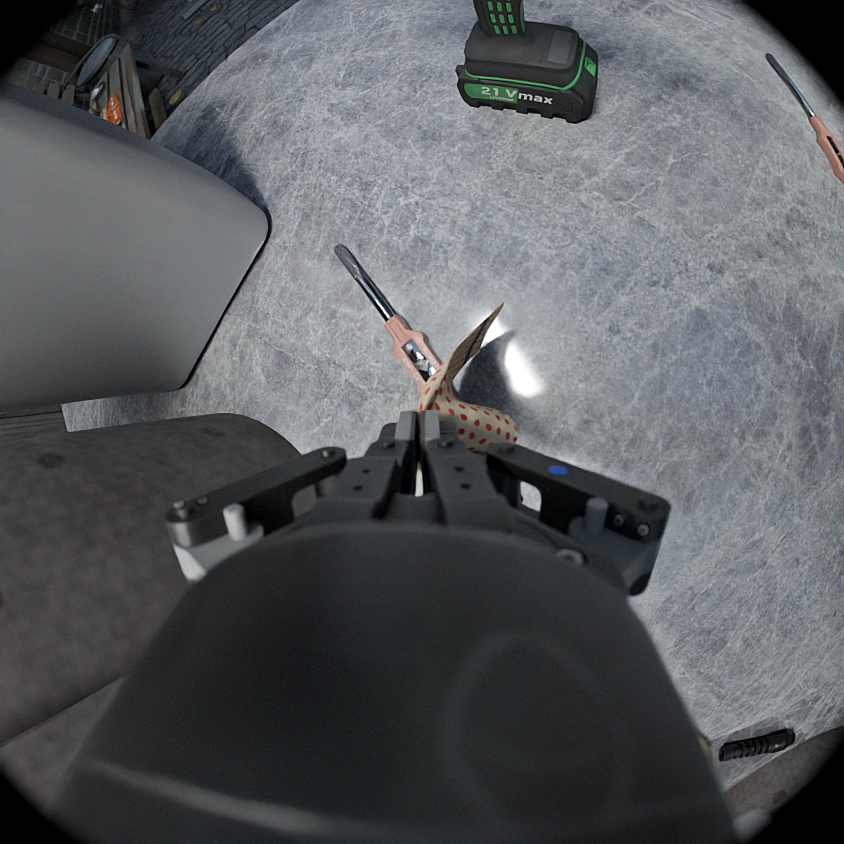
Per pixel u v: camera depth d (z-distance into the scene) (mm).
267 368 397
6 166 113
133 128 974
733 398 254
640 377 282
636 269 272
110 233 224
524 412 317
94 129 163
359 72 329
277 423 400
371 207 342
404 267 338
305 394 384
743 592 257
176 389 452
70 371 273
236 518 90
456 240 320
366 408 363
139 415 488
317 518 74
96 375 305
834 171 168
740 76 190
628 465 291
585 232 283
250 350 403
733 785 245
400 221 334
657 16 205
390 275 343
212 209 294
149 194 229
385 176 334
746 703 251
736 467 257
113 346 302
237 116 389
